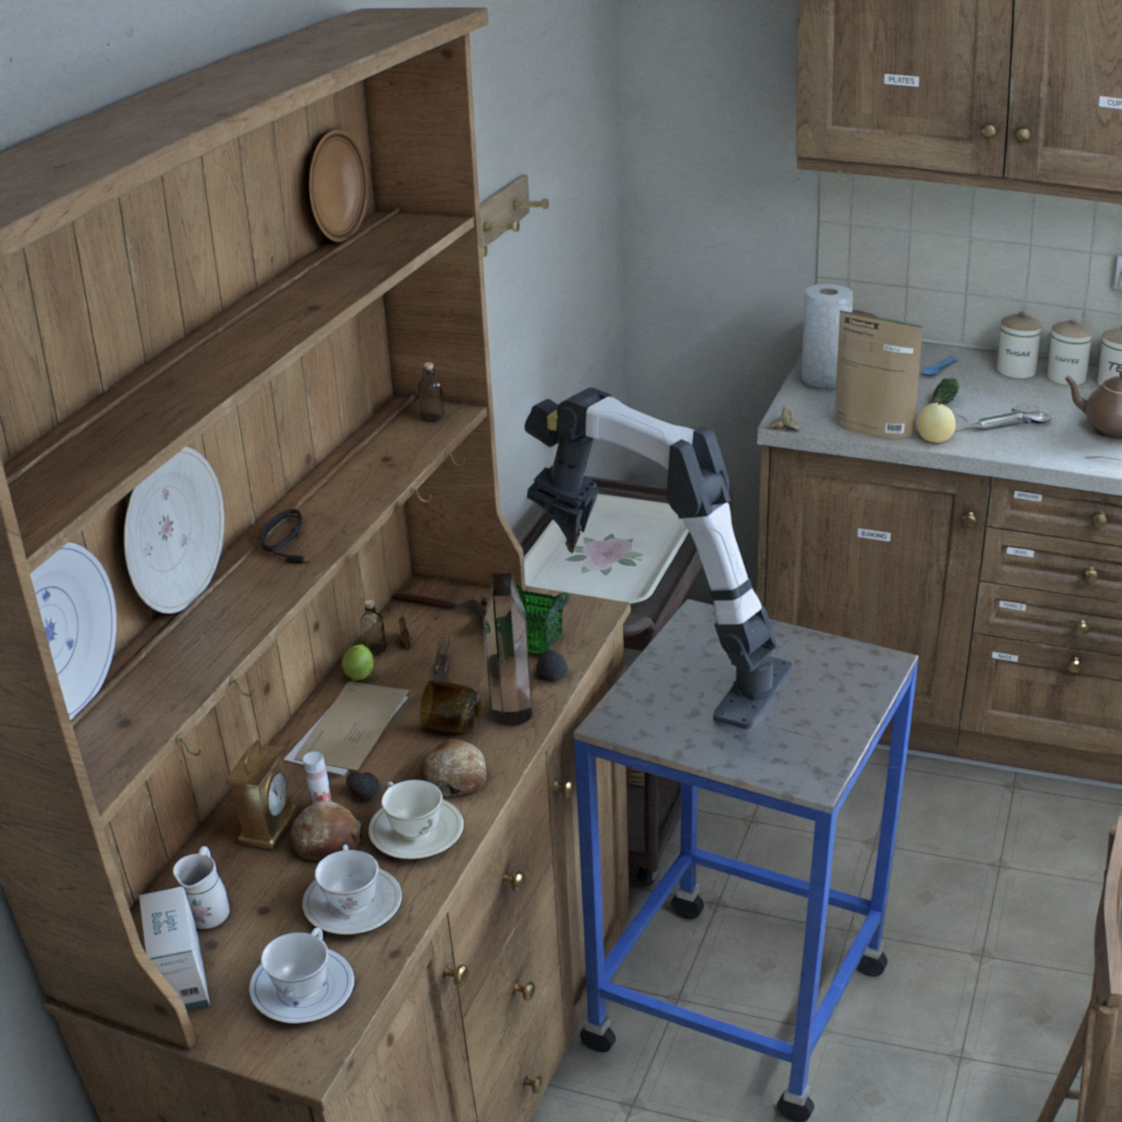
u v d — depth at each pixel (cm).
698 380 386.3
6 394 156.9
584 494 250.8
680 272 371.7
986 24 282.3
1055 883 315.6
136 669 182.5
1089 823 332.4
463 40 214.2
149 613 192.3
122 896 162.6
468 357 244.0
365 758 225.1
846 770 226.5
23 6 150.0
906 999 288.7
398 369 250.1
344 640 249.7
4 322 154.3
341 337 231.6
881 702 241.6
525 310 315.7
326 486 224.4
